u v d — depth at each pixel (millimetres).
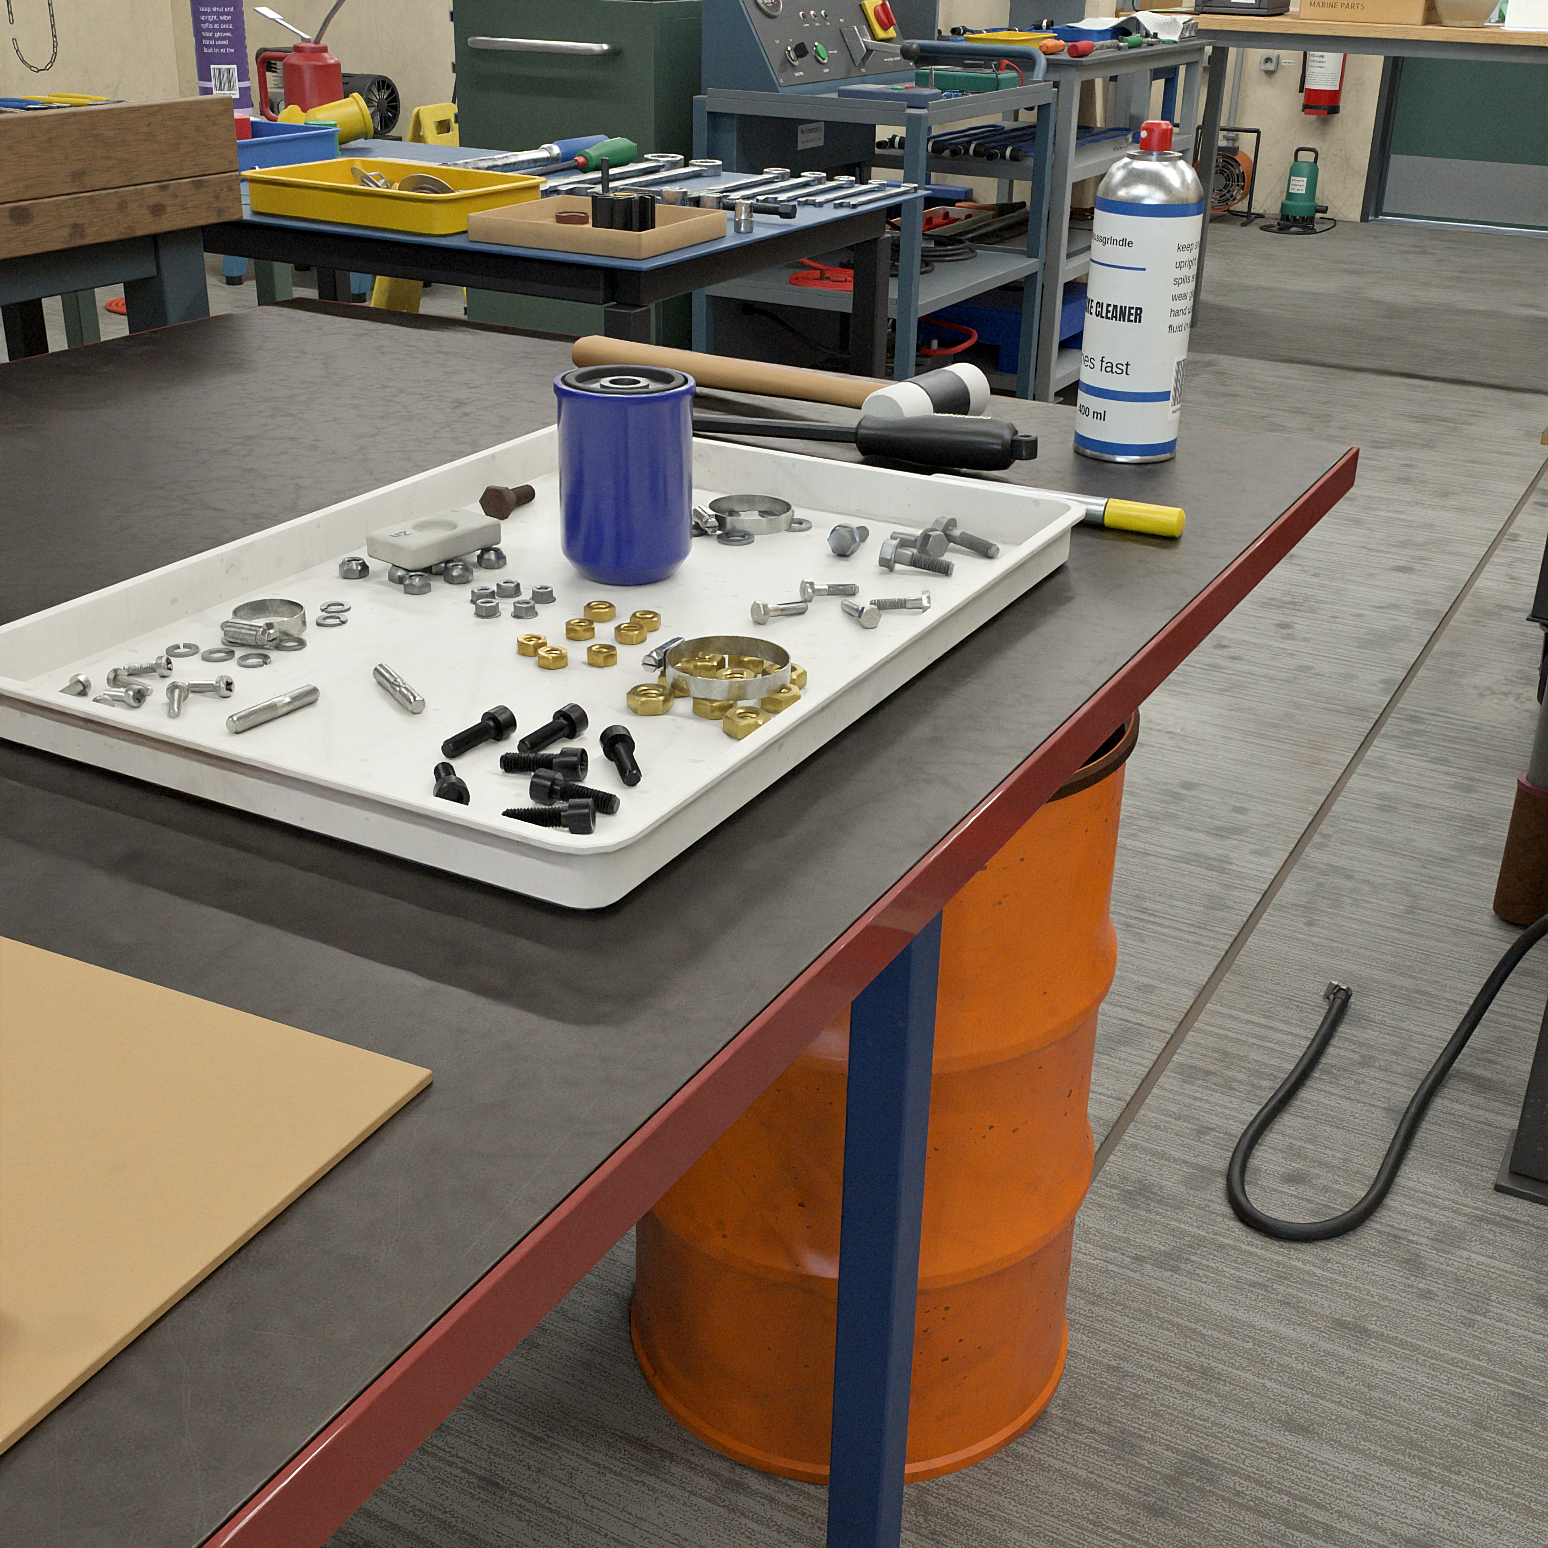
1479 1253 1720
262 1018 557
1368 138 7604
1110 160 4155
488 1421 1500
